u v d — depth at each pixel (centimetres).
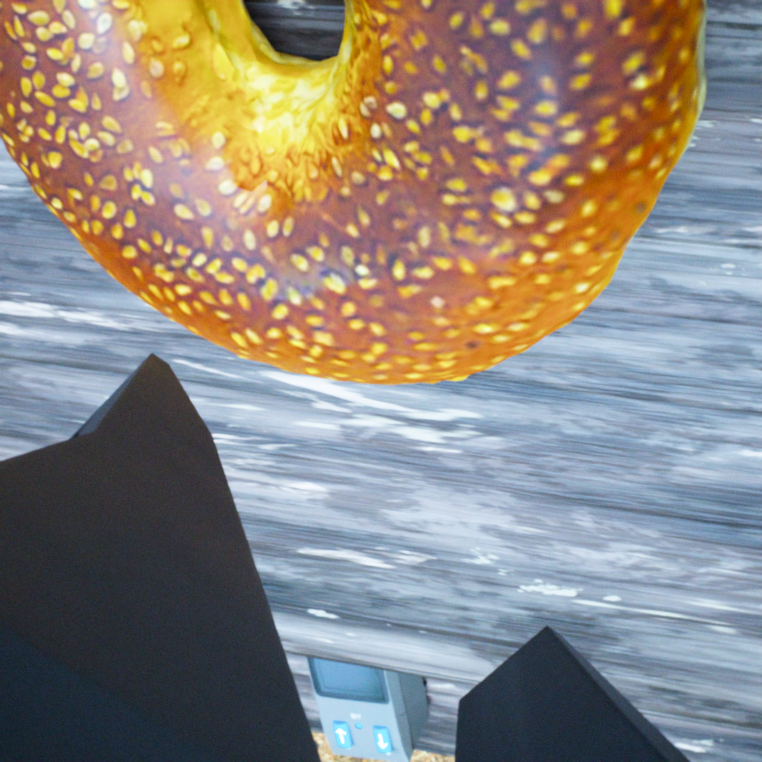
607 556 29.5
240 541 10.3
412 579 31.1
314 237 24.0
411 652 32.1
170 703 6.9
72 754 6.2
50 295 30.0
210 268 24.8
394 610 31.7
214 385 30.0
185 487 10.6
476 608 31.0
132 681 6.9
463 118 22.2
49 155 24.9
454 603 31.1
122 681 6.8
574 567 29.8
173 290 25.3
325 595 32.0
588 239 23.1
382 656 32.4
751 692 30.1
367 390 29.1
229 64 24.5
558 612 30.5
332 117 23.5
